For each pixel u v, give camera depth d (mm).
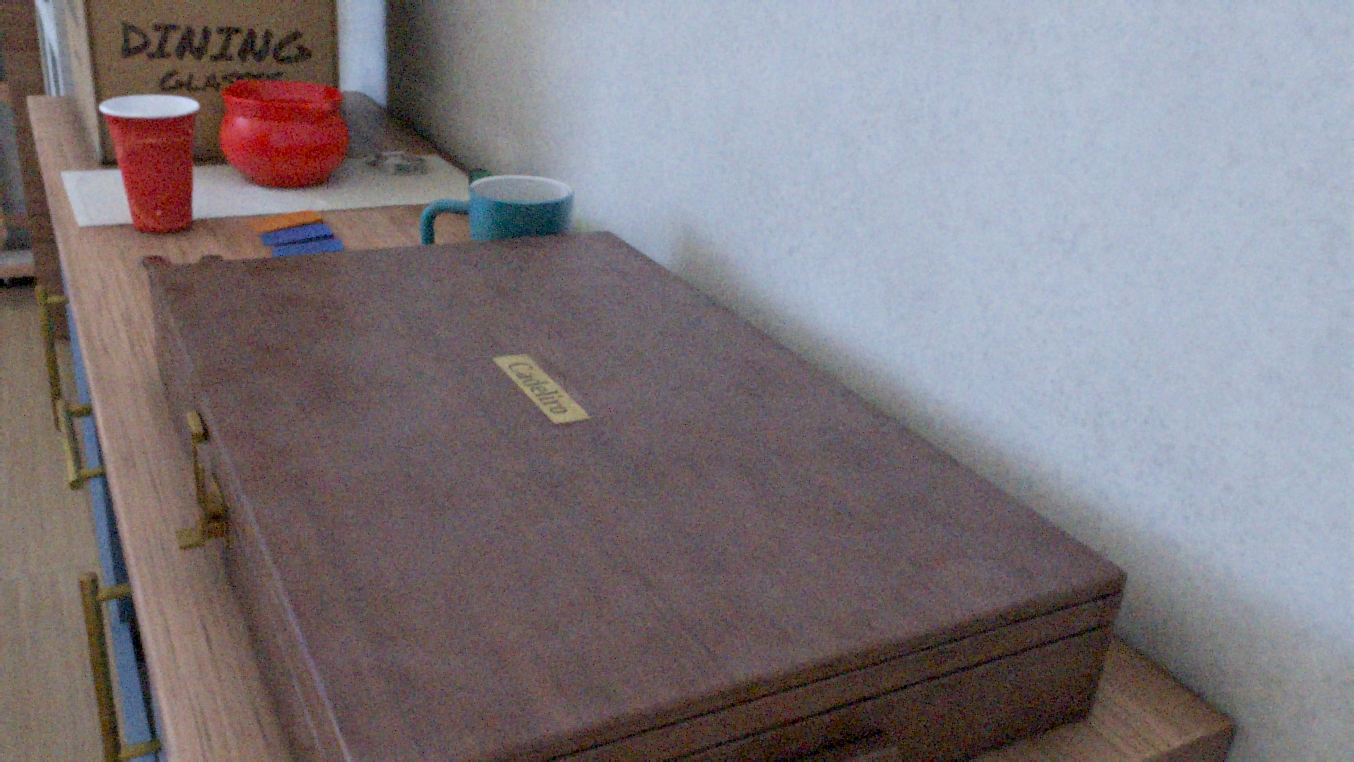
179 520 635
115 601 1376
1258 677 536
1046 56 598
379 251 834
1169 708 551
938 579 495
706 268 926
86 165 1266
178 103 1083
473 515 514
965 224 665
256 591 506
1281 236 498
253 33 1289
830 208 774
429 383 636
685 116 924
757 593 475
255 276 768
